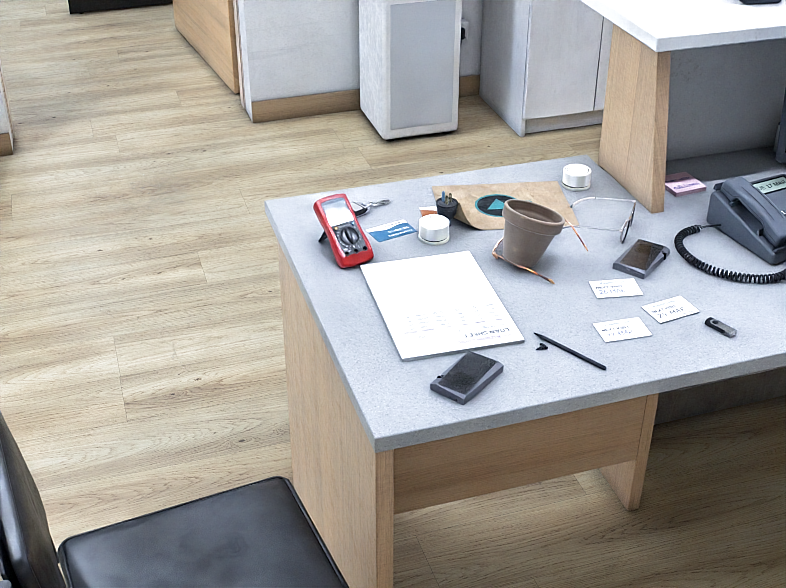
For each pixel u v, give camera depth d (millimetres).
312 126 4302
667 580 2318
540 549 2396
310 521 1856
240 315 3174
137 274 3365
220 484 2570
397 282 1932
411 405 1651
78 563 1763
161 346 3042
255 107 4293
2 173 3956
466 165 4009
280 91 4302
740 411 2802
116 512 2489
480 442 2227
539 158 4061
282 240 2076
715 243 2065
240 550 1790
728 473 2602
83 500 2522
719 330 1810
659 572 2337
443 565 2356
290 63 4253
